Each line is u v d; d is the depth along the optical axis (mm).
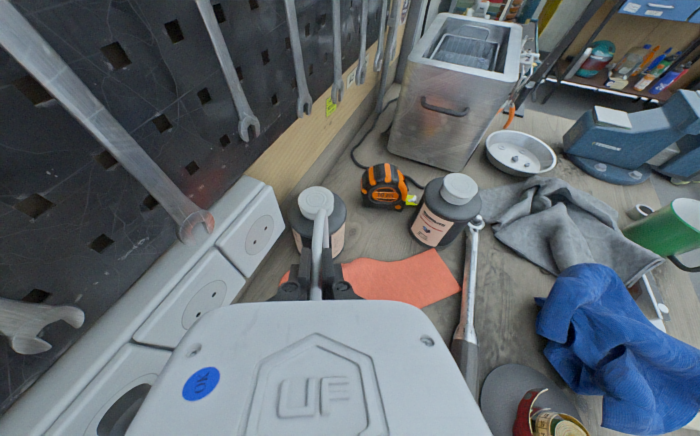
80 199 126
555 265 404
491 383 307
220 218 224
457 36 536
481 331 347
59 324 139
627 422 239
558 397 300
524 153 558
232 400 63
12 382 129
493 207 474
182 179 177
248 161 237
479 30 520
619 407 240
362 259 393
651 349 251
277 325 87
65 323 142
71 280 136
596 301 320
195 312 212
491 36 519
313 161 423
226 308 94
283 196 369
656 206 490
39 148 106
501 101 384
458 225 358
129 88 128
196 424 58
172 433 56
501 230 432
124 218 150
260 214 251
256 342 80
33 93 110
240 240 235
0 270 109
